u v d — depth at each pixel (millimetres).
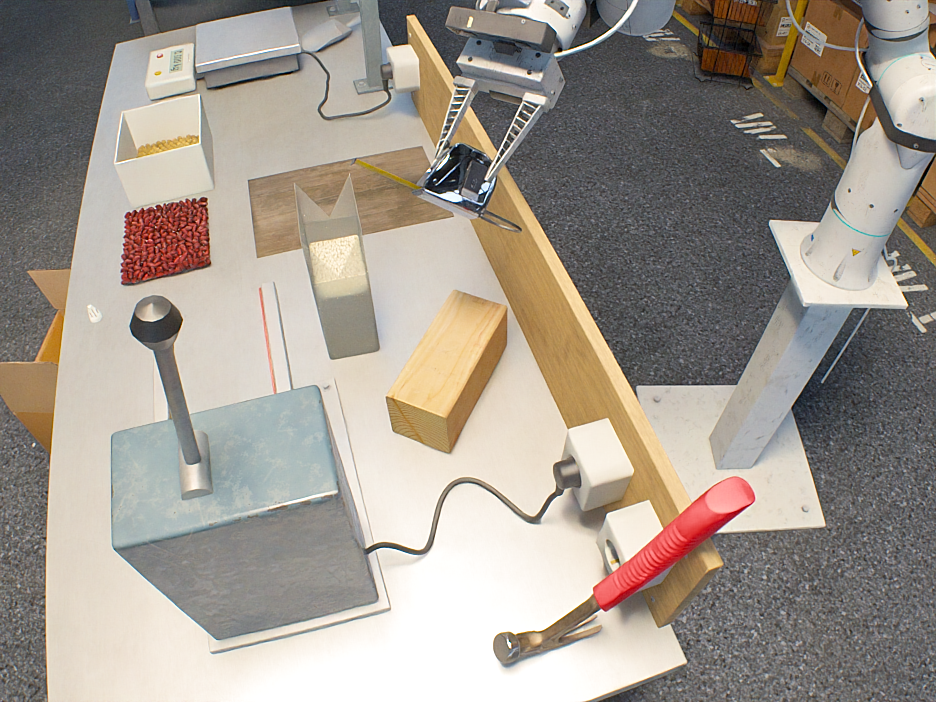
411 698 701
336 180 1273
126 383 967
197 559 554
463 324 928
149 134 1320
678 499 642
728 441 1637
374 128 1390
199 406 944
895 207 1009
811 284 1150
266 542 565
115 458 554
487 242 1114
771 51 3029
